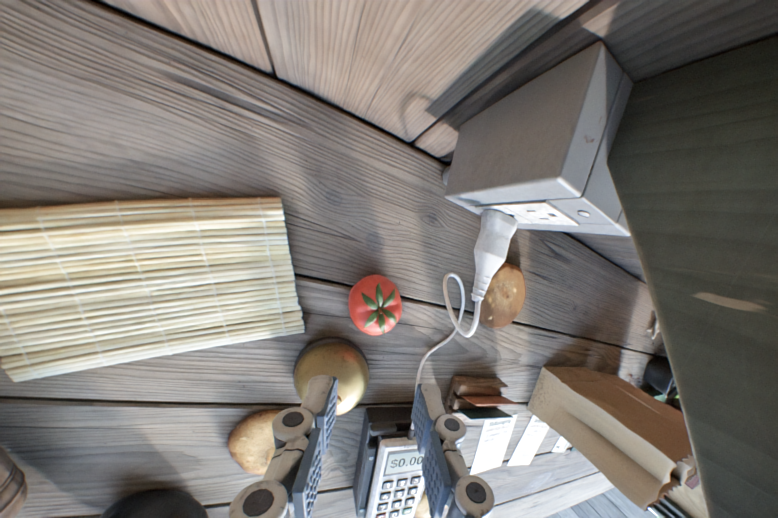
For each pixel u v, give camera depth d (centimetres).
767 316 6.3
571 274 40.7
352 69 15.0
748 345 6.6
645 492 31.6
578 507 195.3
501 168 13.2
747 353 6.6
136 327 19.0
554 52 9.8
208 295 20.6
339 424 32.5
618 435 35.2
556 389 44.1
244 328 22.8
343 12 10.7
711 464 7.1
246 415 26.7
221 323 21.9
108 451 21.7
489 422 46.1
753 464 6.3
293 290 23.3
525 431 53.0
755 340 6.5
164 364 21.6
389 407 34.5
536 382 48.0
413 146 24.6
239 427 26.2
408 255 27.9
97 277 16.9
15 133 12.6
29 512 20.0
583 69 9.0
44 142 13.4
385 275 27.7
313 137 20.3
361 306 23.8
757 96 6.4
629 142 9.8
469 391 36.8
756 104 6.5
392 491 33.1
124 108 14.7
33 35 11.7
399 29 11.0
